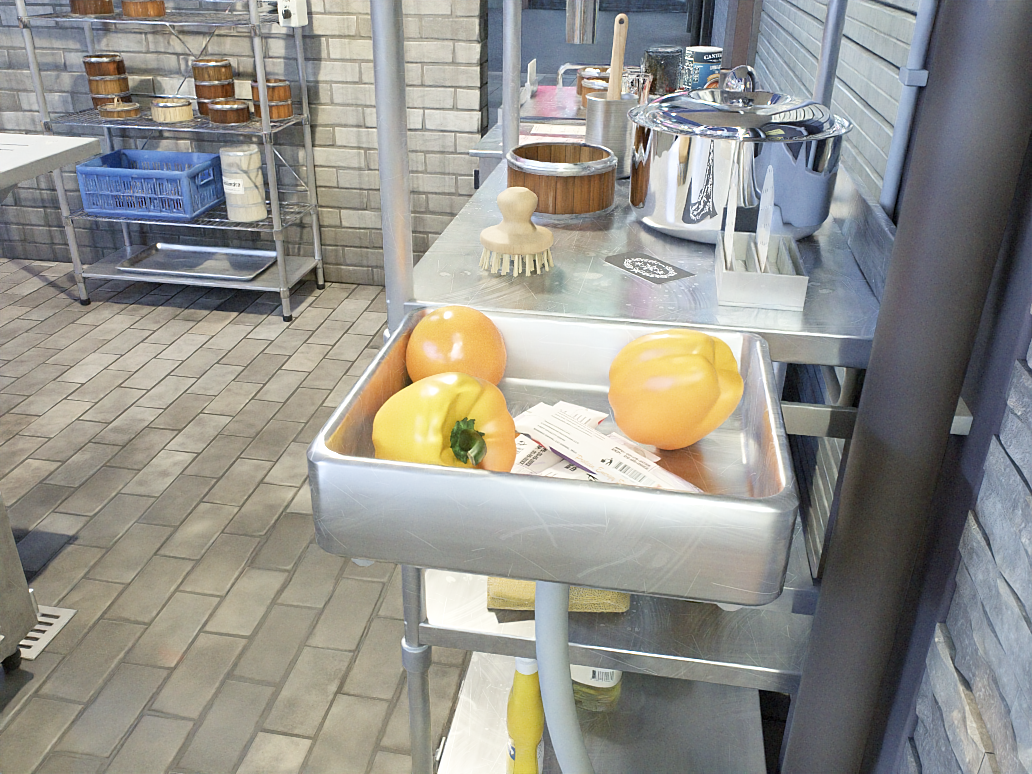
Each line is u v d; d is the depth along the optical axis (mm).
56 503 2111
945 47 532
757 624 958
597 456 611
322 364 2810
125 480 2202
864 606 693
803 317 764
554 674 739
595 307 778
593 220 1018
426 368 691
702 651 920
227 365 2794
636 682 1361
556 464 623
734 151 874
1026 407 551
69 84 3285
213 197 3184
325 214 3344
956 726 614
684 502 508
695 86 2150
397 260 767
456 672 1644
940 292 576
